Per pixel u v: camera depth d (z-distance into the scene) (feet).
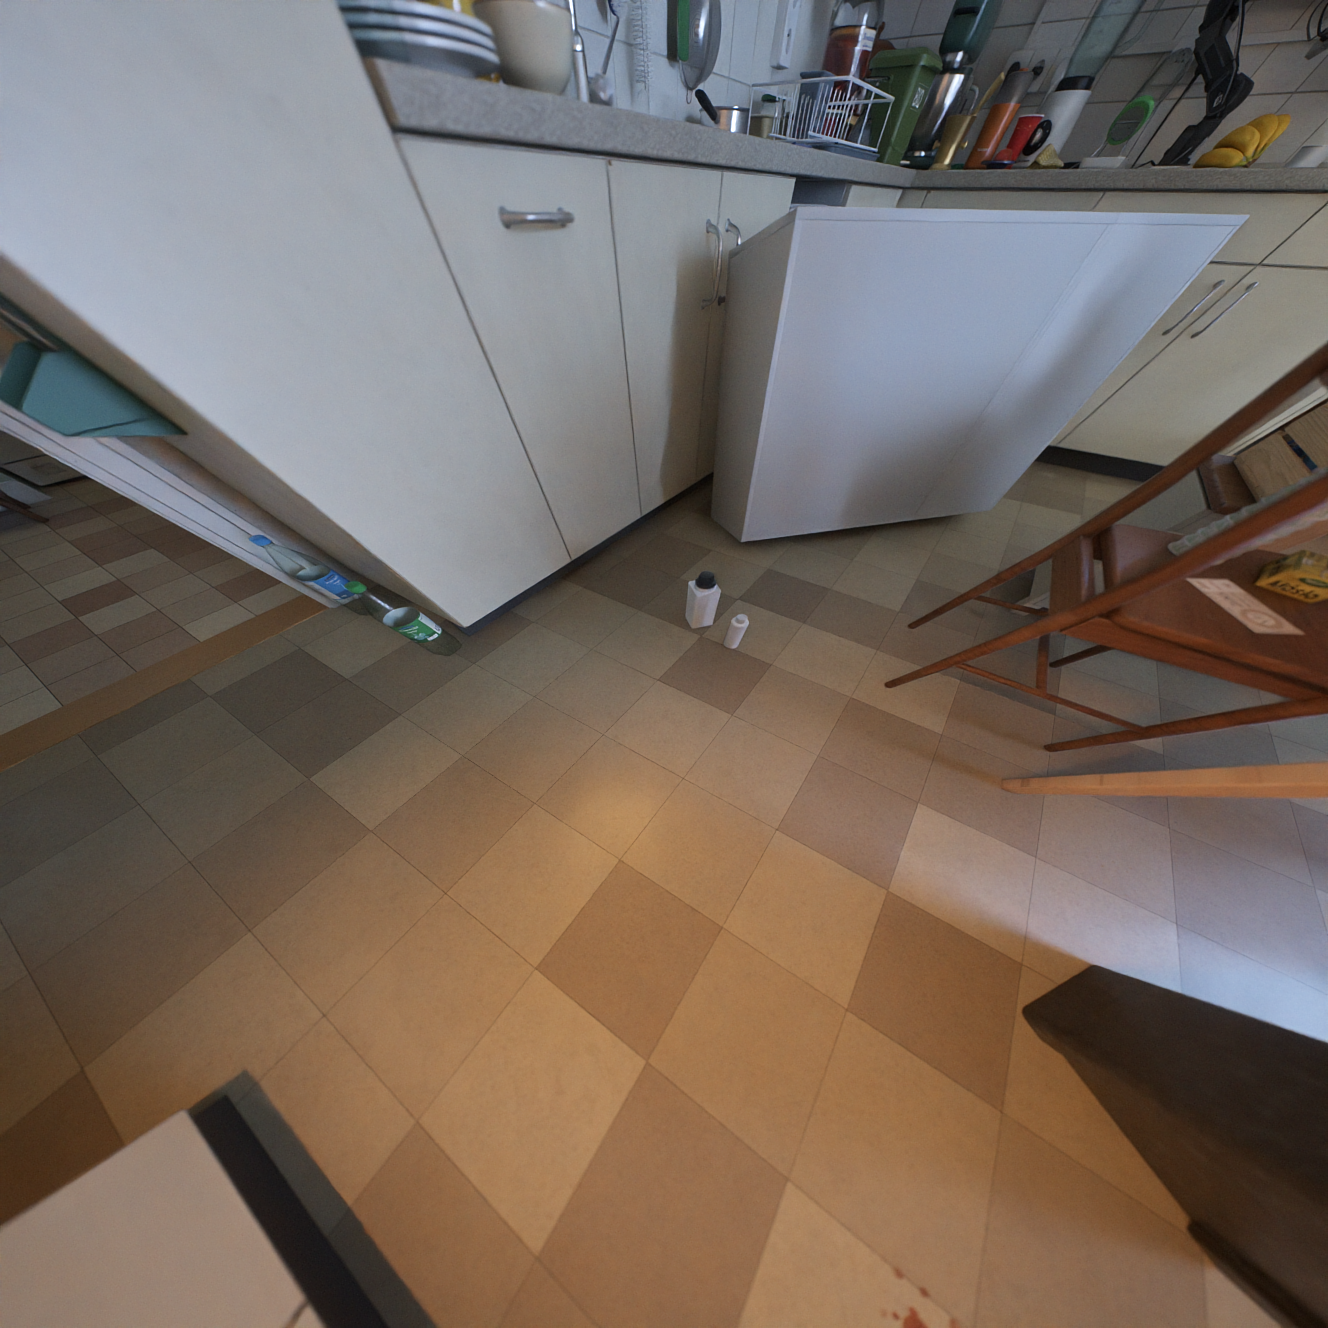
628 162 1.775
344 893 2.020
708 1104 1.565
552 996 1.771
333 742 2.577
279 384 1.336
